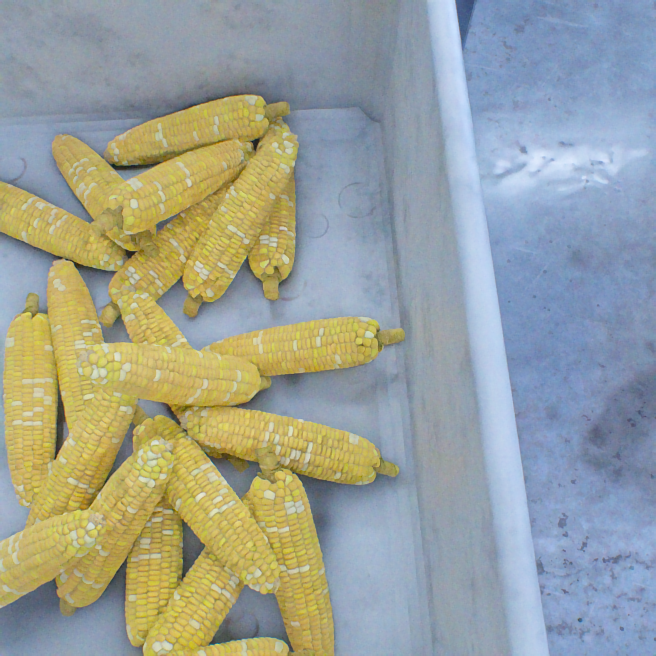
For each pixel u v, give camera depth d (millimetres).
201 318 702
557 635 1117
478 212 385
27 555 536
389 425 670
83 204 698
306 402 678
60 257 721
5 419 639
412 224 576
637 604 1132
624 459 1201
